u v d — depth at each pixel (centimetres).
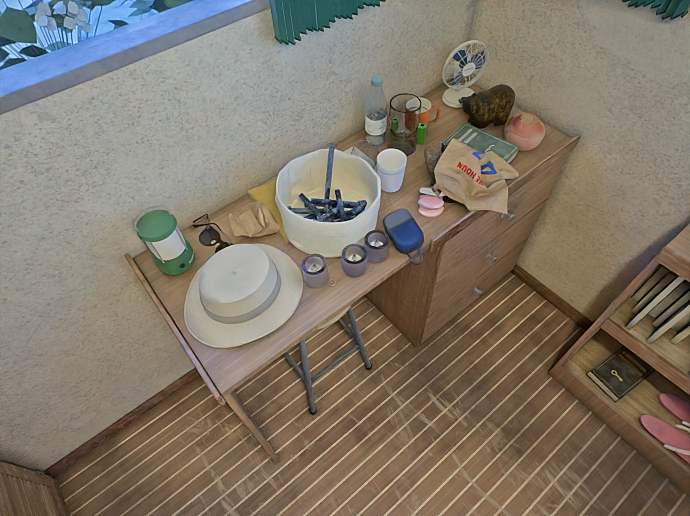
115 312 127.4
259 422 166.2
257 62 105.2
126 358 143.4
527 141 131.9
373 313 190.8
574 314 181.8
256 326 101.9
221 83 102.7
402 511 147.6
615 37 115.4
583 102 131.2
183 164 110.1
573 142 134.1
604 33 116.9
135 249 117.5
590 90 127.7
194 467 158.3
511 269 192.4
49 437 144.3
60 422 143.0
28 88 79.4
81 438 155.5
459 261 139.6
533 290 194.0
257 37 101.2
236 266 99.3
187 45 92.4
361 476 154.1
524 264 190.2
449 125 143.9
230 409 169.5
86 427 153.3
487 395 168.4
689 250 106.9
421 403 167.7
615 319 136.6
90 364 134.6
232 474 156.3
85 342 127.5
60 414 140.5
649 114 118.8
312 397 157.6
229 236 120.9
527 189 136.9
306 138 131.6
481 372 173.7
